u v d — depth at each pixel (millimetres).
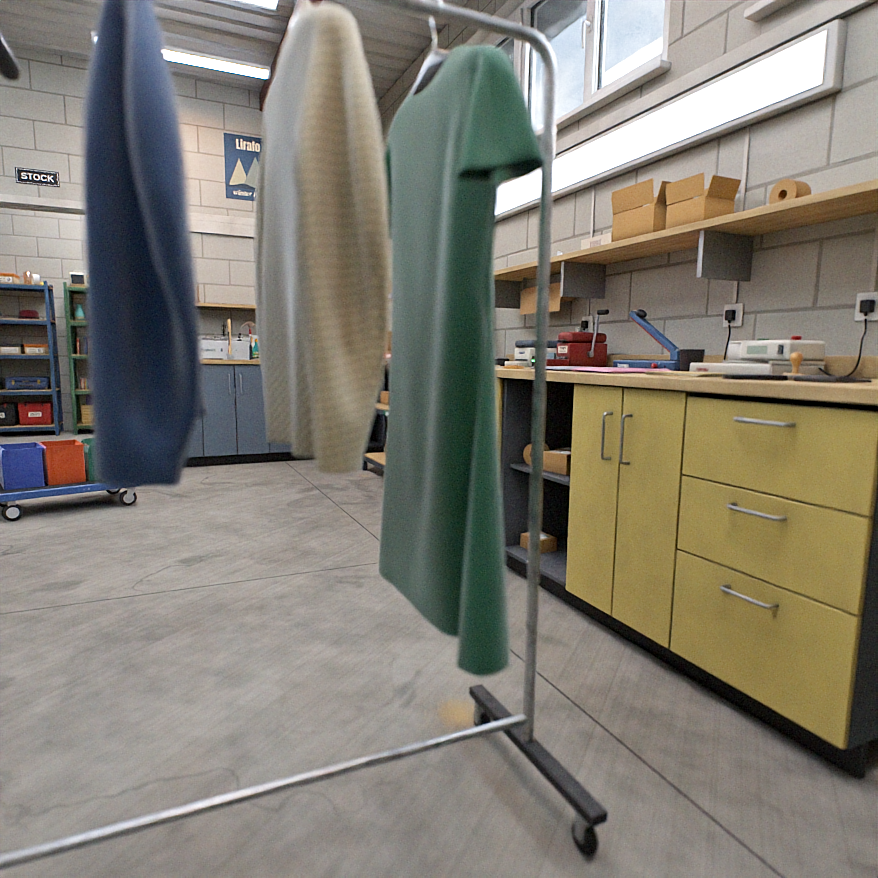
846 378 1496
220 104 5455
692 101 2412
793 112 2099
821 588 1404
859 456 1313
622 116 2802
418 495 1188
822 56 1945
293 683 1804
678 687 1807
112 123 722
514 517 2774
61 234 7172
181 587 2532
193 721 1613
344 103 826
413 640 2085
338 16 805
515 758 1479
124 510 3751
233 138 5529
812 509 1414
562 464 2481
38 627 2150
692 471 1727
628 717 1653
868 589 1333
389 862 1172
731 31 2302
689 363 2242
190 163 5418
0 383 6920
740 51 2237
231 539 3192
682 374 1891
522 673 1877
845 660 1362
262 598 2428
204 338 5301
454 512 1065
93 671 1859
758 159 2227
